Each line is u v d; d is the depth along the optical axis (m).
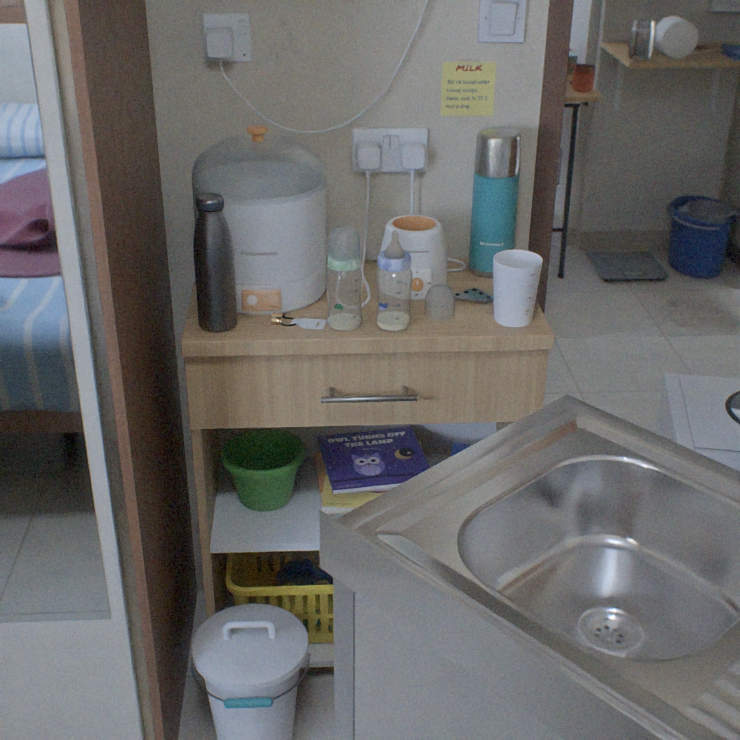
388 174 2.026
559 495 1.449
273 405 1.849
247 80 1.926
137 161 1.724
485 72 1.942
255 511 2.111
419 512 1.320
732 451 2.448
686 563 1.422
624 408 3.256
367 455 2.131
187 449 2.293
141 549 1.698
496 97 1.967
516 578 1.412
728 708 1.036
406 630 1.256
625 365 3.513
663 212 4.397
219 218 1.710
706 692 1.054
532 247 2.110
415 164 1.979
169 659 1.979
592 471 1.456
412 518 1.310
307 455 2.290
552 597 1.388
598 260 4.275
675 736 0.997
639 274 4.145
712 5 3.970
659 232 4.429
